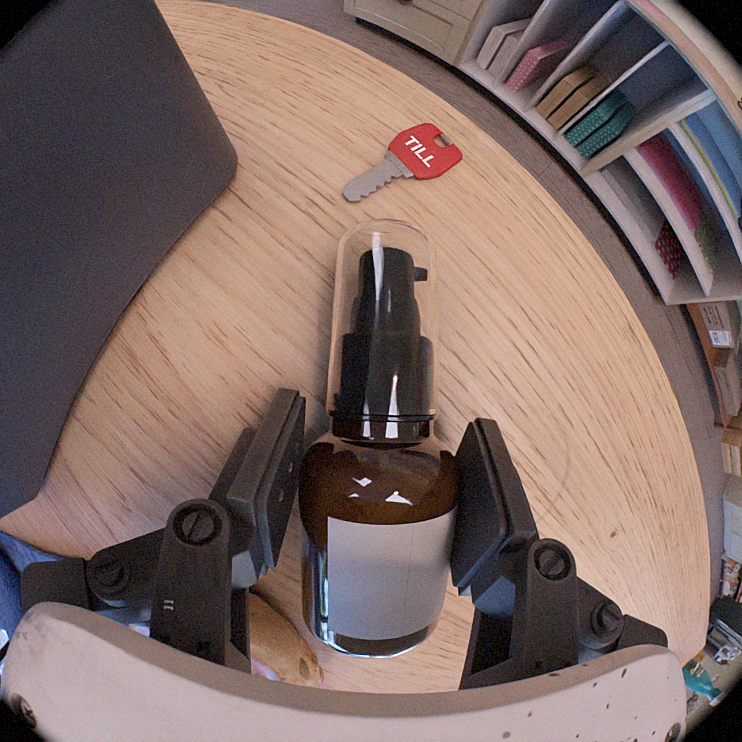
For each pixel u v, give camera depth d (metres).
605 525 0.122
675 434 0.121
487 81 0.861
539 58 0.622
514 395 0.112
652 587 0.134
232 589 0.055
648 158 0.645
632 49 0.409
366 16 0.782
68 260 0.054
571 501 0.118
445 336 0.109
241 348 0.105
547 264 0.109
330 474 0.071
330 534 0.069
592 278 0.111
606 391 0.115
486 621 0.056
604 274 0.111
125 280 0.083
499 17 0.572
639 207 0.886
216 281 0.103
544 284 0.110
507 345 0.111
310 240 0.104
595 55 0.601
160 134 0.051
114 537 0.108
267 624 0.091
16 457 0.068
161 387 0.105
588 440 0.116
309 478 0.075
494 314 0.109
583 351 0.113
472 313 0.109
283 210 0.102
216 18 0.087
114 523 0.107
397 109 0.101
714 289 0.701
